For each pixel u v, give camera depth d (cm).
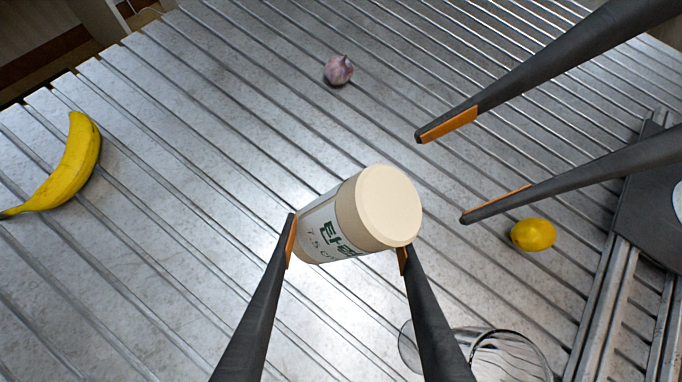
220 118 48.8
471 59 61.3
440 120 12.9
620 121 59.9
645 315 44.6
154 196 42.1
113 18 96.0
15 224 38.5
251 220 42.6
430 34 62.7
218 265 39.7
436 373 8.4
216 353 35.8
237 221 42.3
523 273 44.7
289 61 55.1
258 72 53.0
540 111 58.1
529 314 42.4
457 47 62.2
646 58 68.9
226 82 51.3
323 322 38.6
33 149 42.5
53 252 37.8
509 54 63.6
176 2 137.6
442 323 9.4
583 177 10.0
